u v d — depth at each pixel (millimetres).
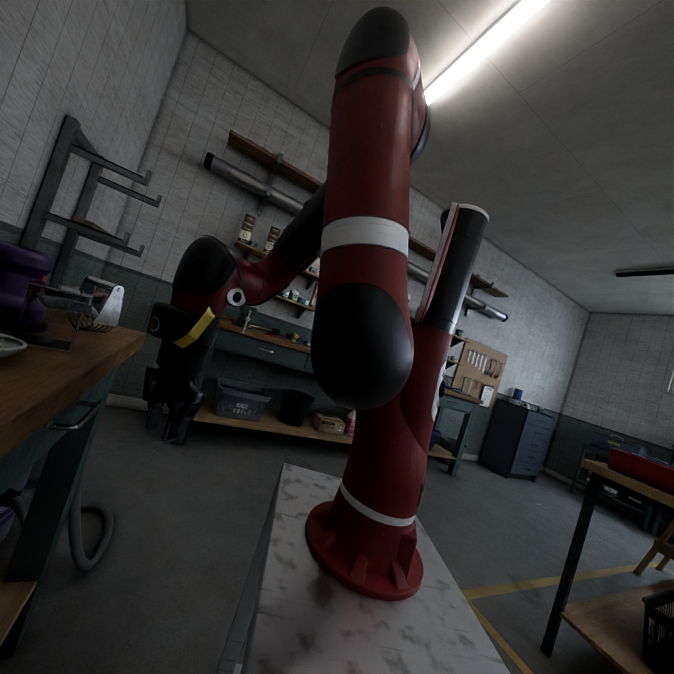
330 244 317
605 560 2362
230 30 2069
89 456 1567
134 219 2164
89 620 853
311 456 2498
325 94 2347
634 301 4130
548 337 4606
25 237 1157
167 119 2184
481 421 4129
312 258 584
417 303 3400
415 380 469
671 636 1272
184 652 852
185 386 481
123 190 1553
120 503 1319
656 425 3987
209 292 466
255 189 2367
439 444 3815
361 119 320
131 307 2216
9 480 381
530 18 1476
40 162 1120
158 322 441
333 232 316
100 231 1259
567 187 2482
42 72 986
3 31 807
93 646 799
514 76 1765
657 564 2625
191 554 1180
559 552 2239
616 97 1699
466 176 2747
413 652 339
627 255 3139
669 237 2672
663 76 1533
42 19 917
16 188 1045
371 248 298
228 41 2160
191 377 489
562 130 2001
